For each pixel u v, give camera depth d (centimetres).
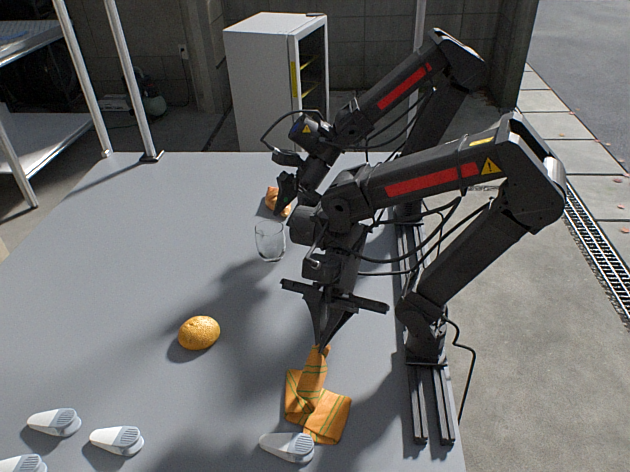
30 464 67.0
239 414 75.1
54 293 100.0
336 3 389.1
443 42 85.7
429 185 59.9
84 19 383.8
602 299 204.7
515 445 153.9
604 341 186.4
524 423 159.9
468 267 64.5
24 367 84.5
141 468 68.7
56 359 85.6
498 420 161.2
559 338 188.5
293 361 83.1
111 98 410.0
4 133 257.5
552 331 191.6
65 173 319.8
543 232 244.8
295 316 91.7
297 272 102.2
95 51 398.8
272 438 69.8
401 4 385.7
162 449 70.9
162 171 142.0
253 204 125.0
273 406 76.0
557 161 57.1
